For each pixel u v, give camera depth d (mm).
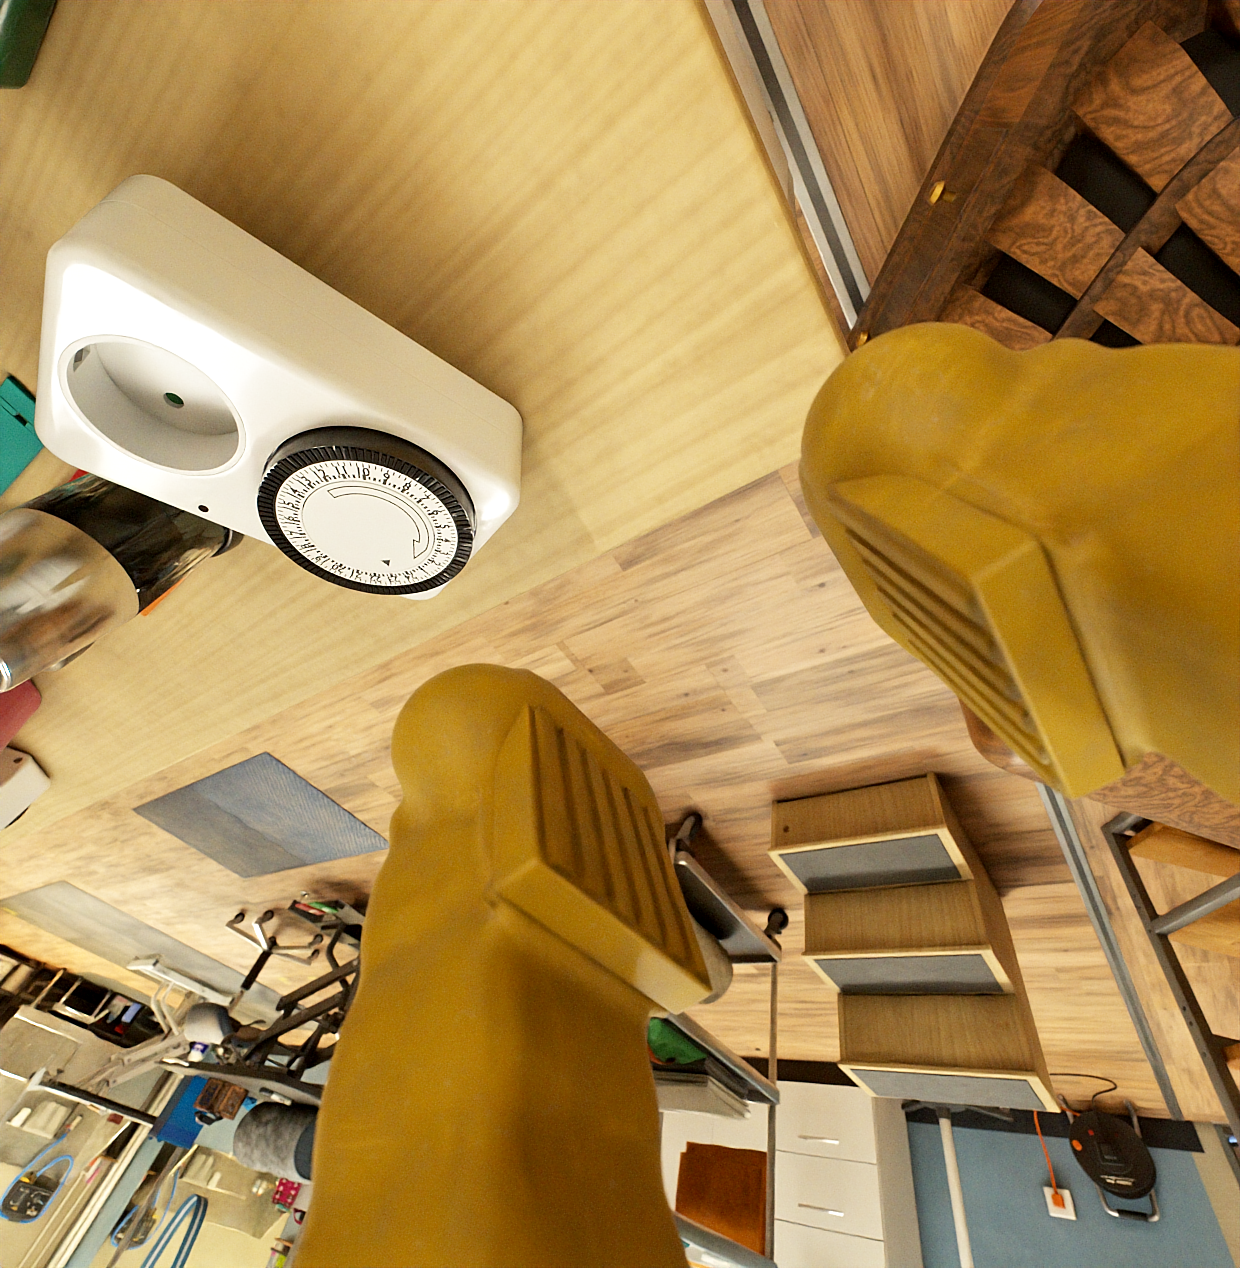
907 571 58
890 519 58
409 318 203
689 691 1392
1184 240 407
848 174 734
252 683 373
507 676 82
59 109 185
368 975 65
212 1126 5737
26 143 193
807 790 1533
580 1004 60
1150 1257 2179
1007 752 431
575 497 234
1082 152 446
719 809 1675
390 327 185
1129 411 51
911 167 717
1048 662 51
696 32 143
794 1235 2421
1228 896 1068
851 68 675
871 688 1263
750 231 166
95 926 4357
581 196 169
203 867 2986
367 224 187
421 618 300
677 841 1630
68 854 3356
